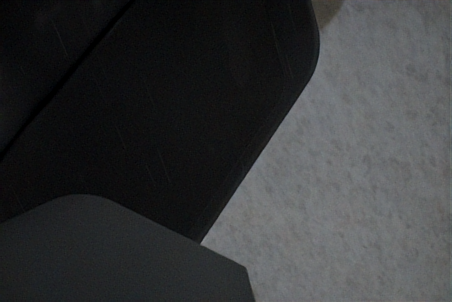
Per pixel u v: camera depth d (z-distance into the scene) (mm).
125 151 337
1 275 61
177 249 78
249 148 400
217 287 76
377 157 578
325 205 625
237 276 80
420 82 527
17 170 299
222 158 383
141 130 342
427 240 604
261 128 405
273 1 398
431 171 565
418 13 499
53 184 312
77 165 319
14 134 298
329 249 652
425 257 615
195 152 368
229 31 374
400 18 506
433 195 577
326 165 602
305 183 621
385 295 657
